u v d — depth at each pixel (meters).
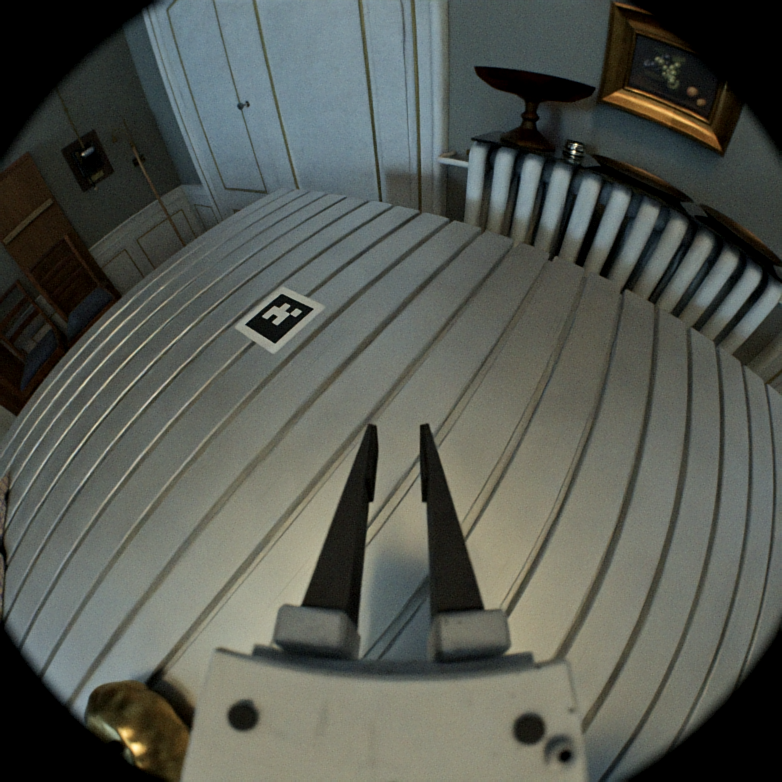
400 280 0.359
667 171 0.355
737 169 0.238
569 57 0.303
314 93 0.674
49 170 0.795
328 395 0.275
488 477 0.224
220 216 1.626
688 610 0.136
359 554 0.092
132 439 0.261
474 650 0.054
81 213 1.149
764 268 0.248
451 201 0.763
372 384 0.278
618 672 0.128
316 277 0.376
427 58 0.438
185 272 0.434
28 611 0.135
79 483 0.232
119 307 0.411
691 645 0.118
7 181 0.566
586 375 0.268
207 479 0.235
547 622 0.160
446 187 0.735
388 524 0.211
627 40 0.199
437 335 0.314
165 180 1.537
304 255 0.410
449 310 0.325
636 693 0.111
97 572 0.180
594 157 0.364
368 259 0.389
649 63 0.211
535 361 0.281
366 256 0.394
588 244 0.604
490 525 0.204
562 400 0.255
